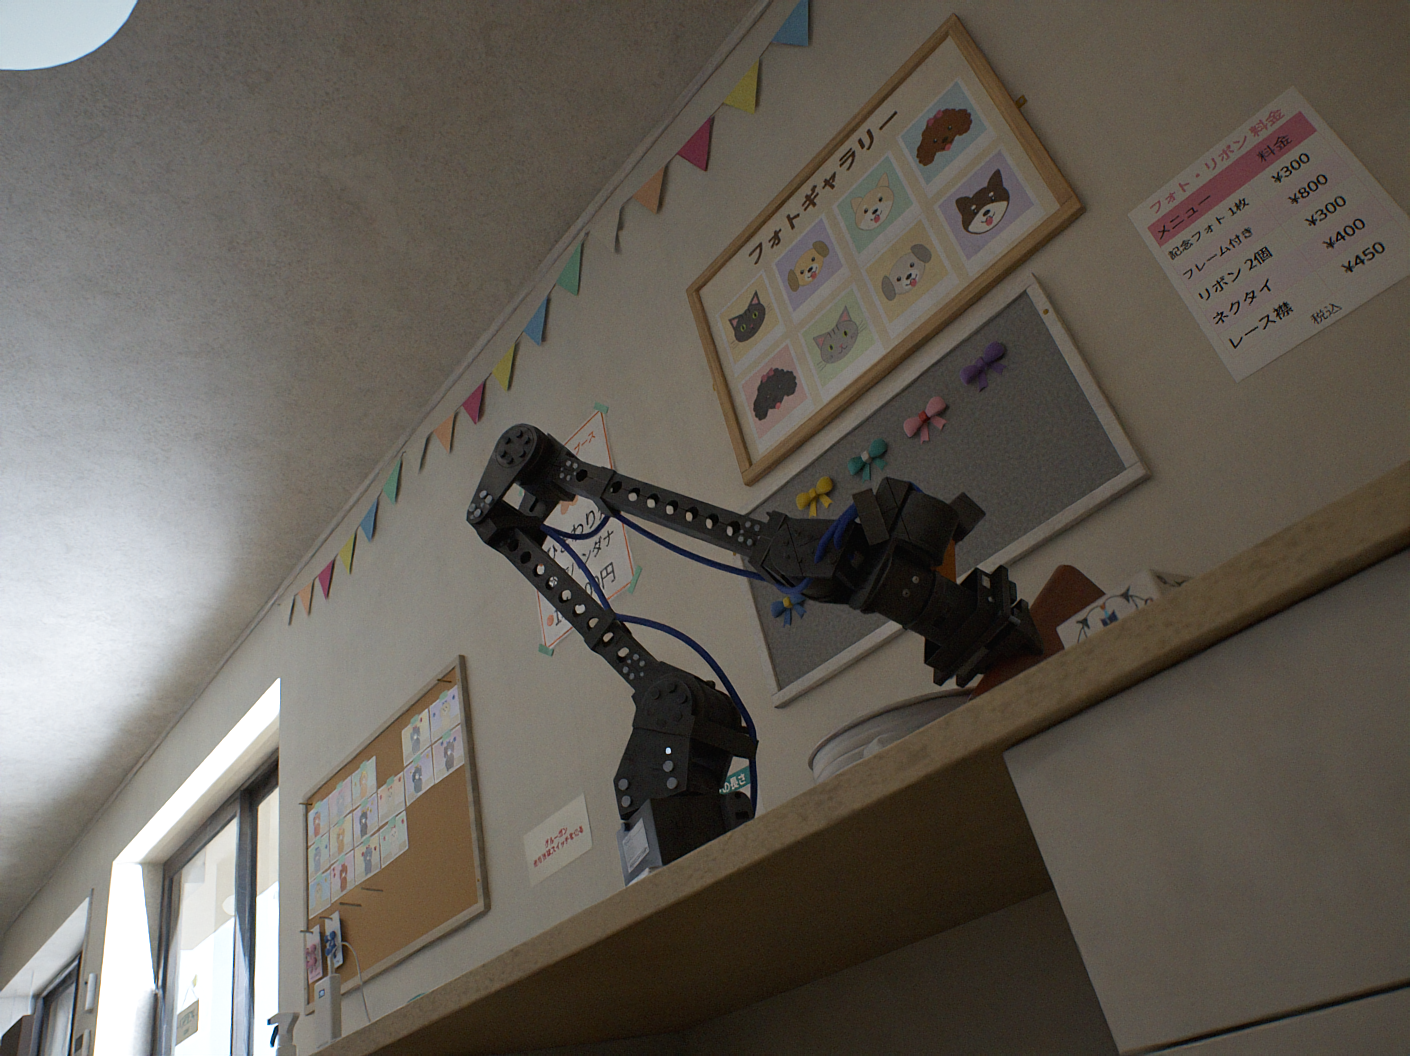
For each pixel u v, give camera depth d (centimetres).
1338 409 98.2
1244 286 107.9
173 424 249.1
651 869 78.6
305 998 237.7
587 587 189.1
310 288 223.4
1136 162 121.5
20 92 174.5
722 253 178.7
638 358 194.2
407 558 252.6
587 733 179.6
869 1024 119.4
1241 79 113.5
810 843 67.0
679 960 93.7
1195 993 47.4
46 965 476.9
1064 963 103.5
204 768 344.0
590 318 211.3
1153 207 118.3
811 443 153.3
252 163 195.2
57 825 433.3
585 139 206.7
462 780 206.5
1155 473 111.1
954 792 64.1
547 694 191.9
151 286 213.9
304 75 182.8
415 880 212.0
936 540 86.7
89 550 282.9
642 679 95.6
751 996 126.4
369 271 223.1
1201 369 109.7
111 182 192.1
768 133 179.0
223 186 197.9
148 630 322.7
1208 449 107.2
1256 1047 45.0
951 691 97.4
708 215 187.3
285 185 200.7
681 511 101.4
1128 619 52.5
